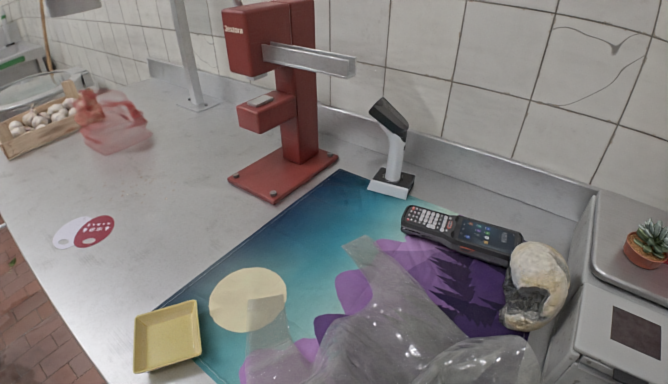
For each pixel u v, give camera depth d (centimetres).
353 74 48.5
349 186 70.9
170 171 75.5
